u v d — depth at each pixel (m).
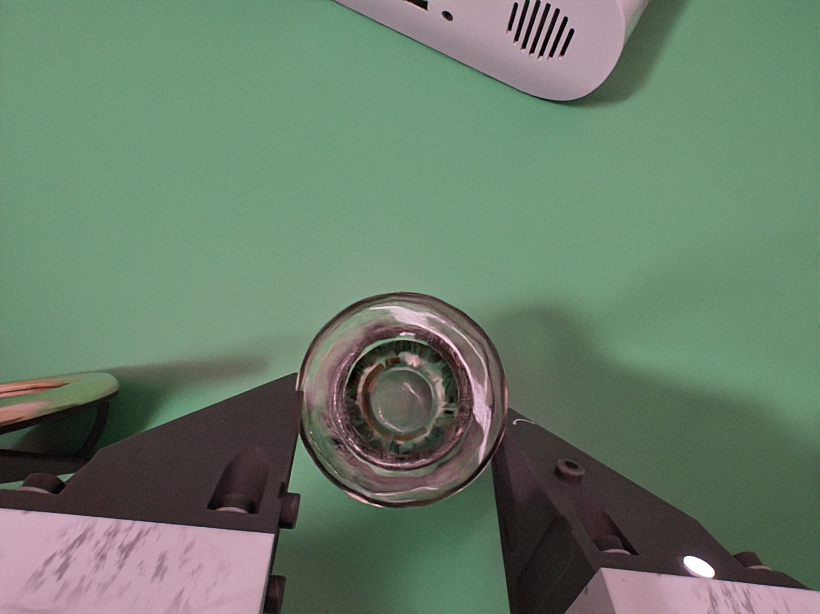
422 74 0.284
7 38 0.285
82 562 0.065
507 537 0.119
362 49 0.287
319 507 0.236
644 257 0.264
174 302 0.255
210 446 0.094
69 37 0.285
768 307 0.259
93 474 0.080
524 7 0.235
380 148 0.274
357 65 0.284
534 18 0.240
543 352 0.253
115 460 0.085
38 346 0.250
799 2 0.297
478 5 0.241
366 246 0.263
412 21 0.272
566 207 0.269
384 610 0.228
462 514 0.236
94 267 0.258
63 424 0.242
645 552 0.090
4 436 0.241
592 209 0.269
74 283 0.256
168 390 0.246
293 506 0.088
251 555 0.070
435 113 0.279
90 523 0.069
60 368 0.248
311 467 0.240
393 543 0.233
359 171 0.271
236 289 0.257
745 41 0.291
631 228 0.267
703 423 0.247
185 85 0.280
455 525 0.235
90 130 0.274
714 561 0.092
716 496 0.240
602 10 0.212
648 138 0.278
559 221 0.267
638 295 0.259
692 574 0.087
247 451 0.096
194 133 0.274
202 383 0.247
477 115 0.279
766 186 0.273
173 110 0.277
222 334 0.252
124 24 0.288
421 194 0.269
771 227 0.268
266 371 0.249
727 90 0.285
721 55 0.289
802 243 0.266
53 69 0.281
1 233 0.261
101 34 0.286
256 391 0.120
